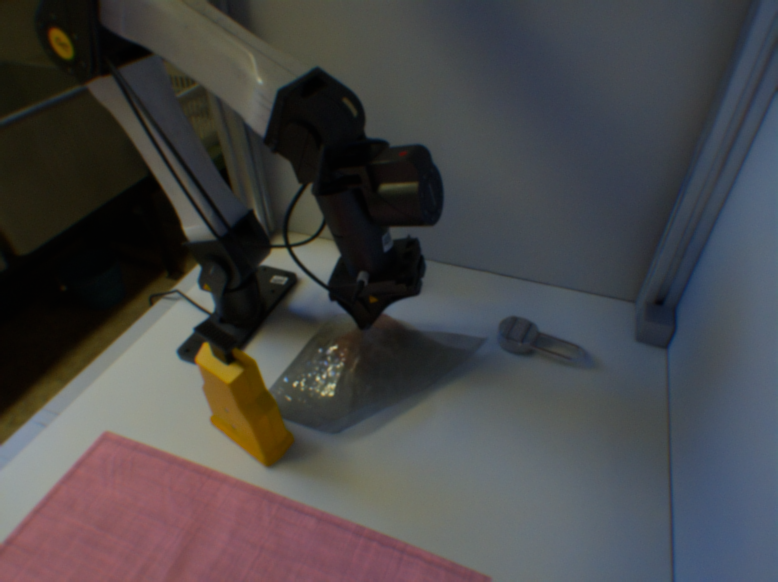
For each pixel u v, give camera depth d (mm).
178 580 448
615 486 501
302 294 741
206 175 564
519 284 740
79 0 428
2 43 1889
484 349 646
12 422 1662
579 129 586
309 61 658
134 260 2327
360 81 649
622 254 665
